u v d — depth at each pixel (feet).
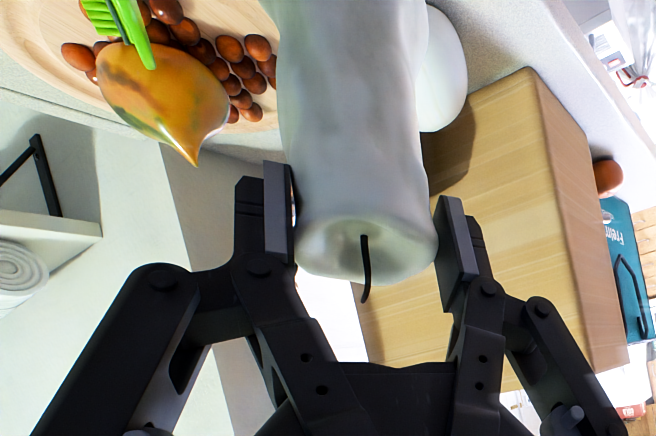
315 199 0.432
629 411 12.909
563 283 1.613
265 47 1.165
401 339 1.899
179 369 0.374
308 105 0.452
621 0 4.030
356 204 0.433
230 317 0.378
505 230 1.667
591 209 1.981
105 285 1.795
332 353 0.356
